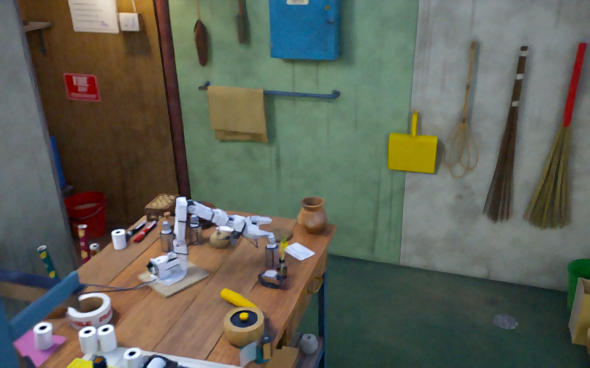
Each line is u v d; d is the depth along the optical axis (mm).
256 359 1393
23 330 641
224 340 1485
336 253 3358
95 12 3209
